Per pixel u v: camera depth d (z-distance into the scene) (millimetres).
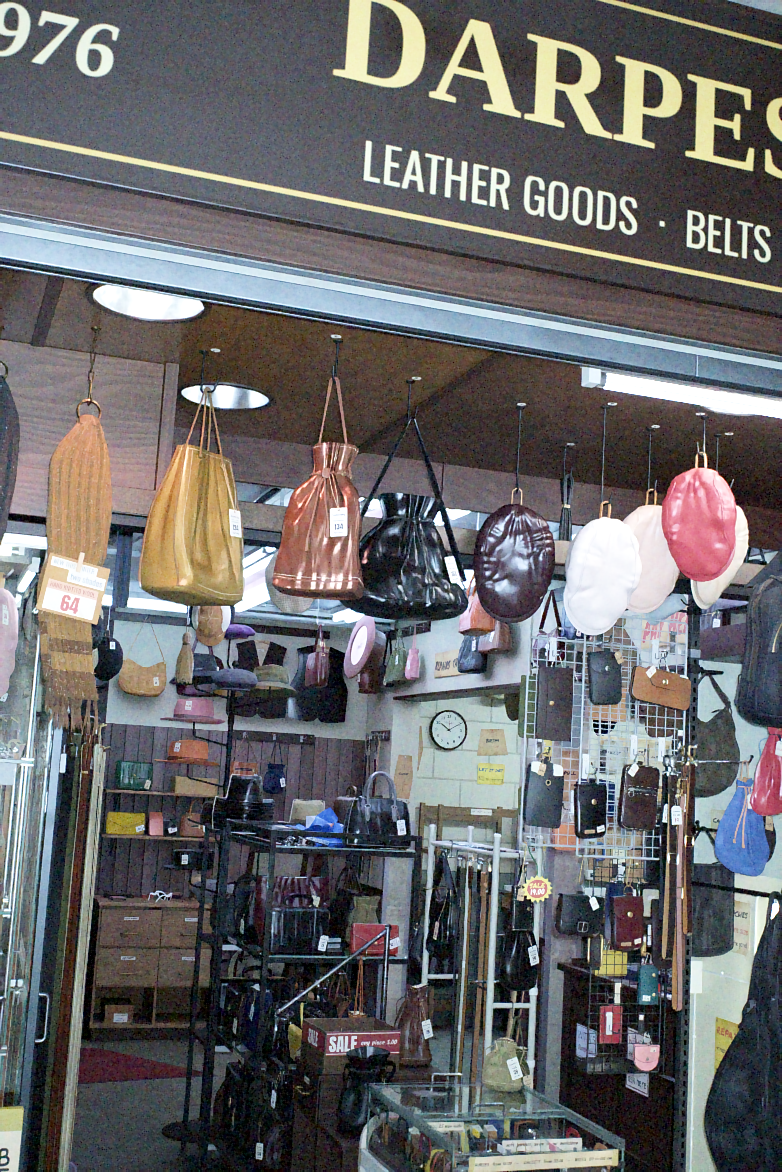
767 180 2531
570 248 2375
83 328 2812
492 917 4330
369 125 2274
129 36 2153
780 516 4180
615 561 3076
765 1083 3051
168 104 2162
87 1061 8038
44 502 2862
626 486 3976
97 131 2118
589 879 10344
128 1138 6462
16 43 2092
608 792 3546
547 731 3437
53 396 2939
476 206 2323
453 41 2345
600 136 2421
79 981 4265
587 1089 6401
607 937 3886
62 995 4197
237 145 2192
